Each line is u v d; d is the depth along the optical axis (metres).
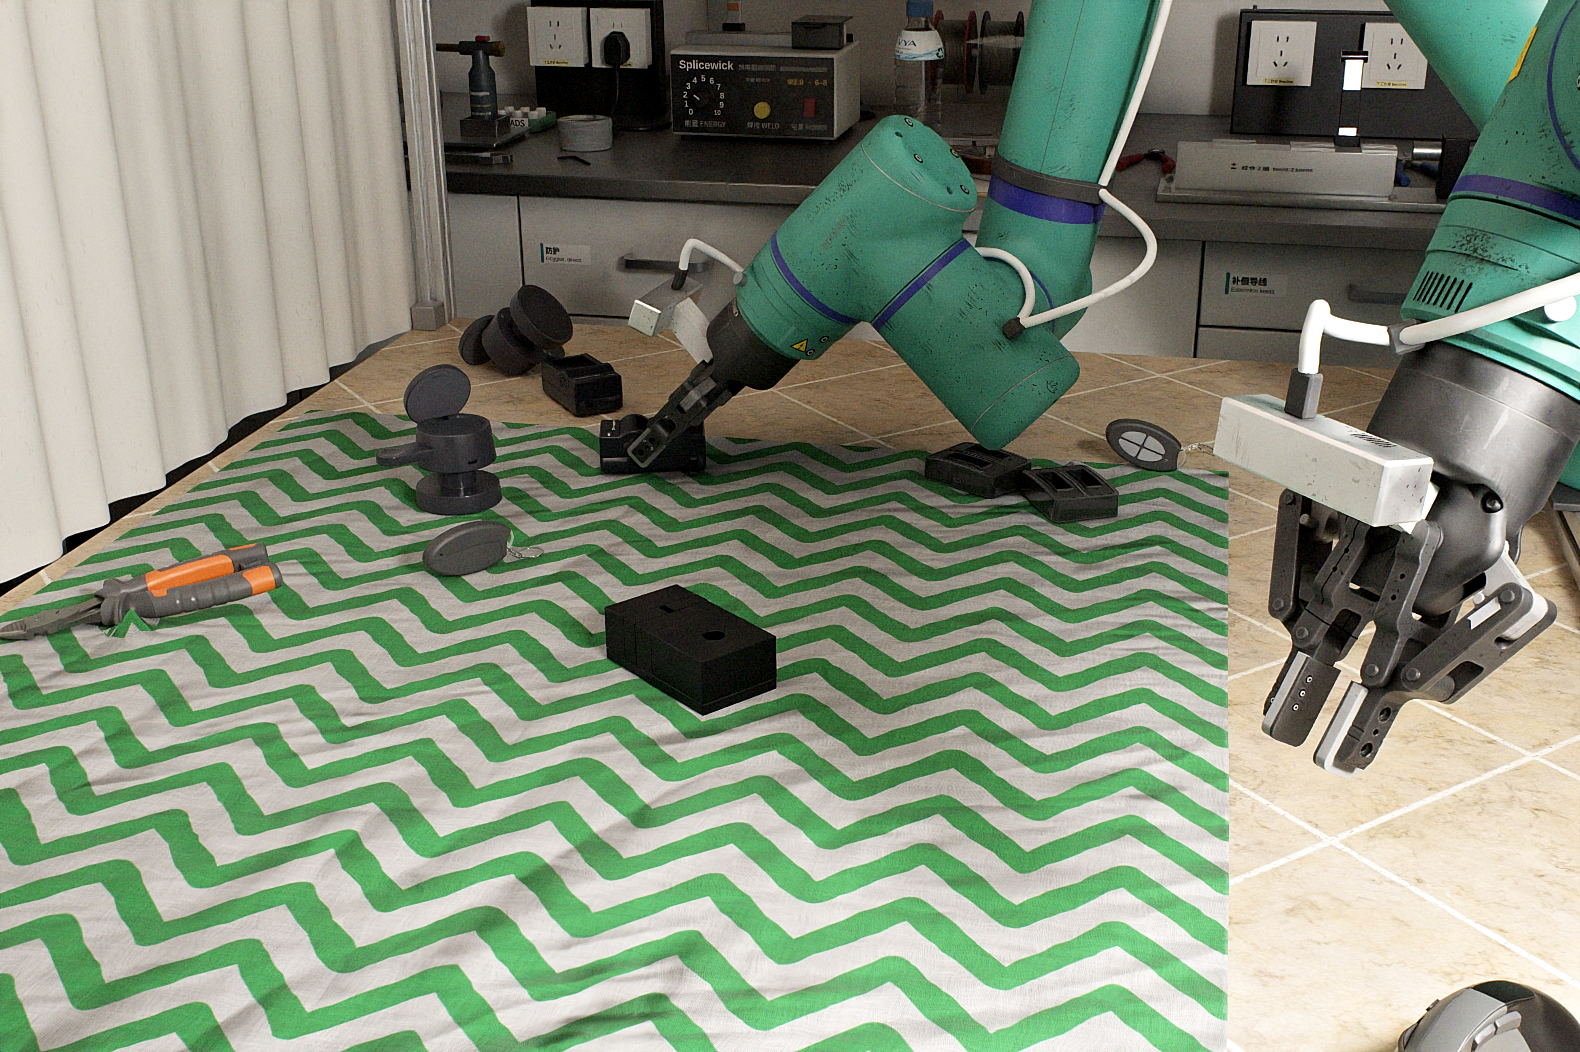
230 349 1.667
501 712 1.147
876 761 1.085
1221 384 1.780
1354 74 2.120
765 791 1.053
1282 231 2.039
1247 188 2.137
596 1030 0.849
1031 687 1.174
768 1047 0.837
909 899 0.949
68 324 1.389
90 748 1.106
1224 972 0.888
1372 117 2.519
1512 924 0.926
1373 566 0.735
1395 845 0.996
